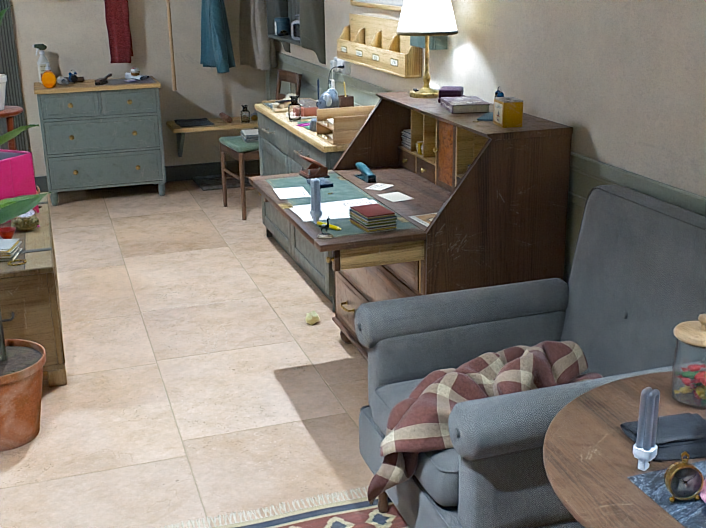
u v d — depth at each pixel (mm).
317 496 2841
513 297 2654
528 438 1974
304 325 4180
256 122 6743
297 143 4525
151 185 6879
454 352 2621
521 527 2079
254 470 2992
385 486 2200
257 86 7008
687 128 2452
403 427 2173
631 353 2413
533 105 3212
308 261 4593
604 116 2811
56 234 5662
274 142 4986
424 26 3470
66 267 5039
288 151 4715
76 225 5852
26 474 2991
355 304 3672
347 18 5018
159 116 6375
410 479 2317
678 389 1856
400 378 2588
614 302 2496
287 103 4988
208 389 3567
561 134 2923
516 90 3316
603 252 2545
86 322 4257
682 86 2452
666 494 1491
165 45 6702
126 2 6432
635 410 1773
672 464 1477
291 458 3061
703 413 1757
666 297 2293
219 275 4869
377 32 4506
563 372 2367
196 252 5264
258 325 4189
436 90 3636
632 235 2435
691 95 2422
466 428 1941
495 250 2980
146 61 6692
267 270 4936
